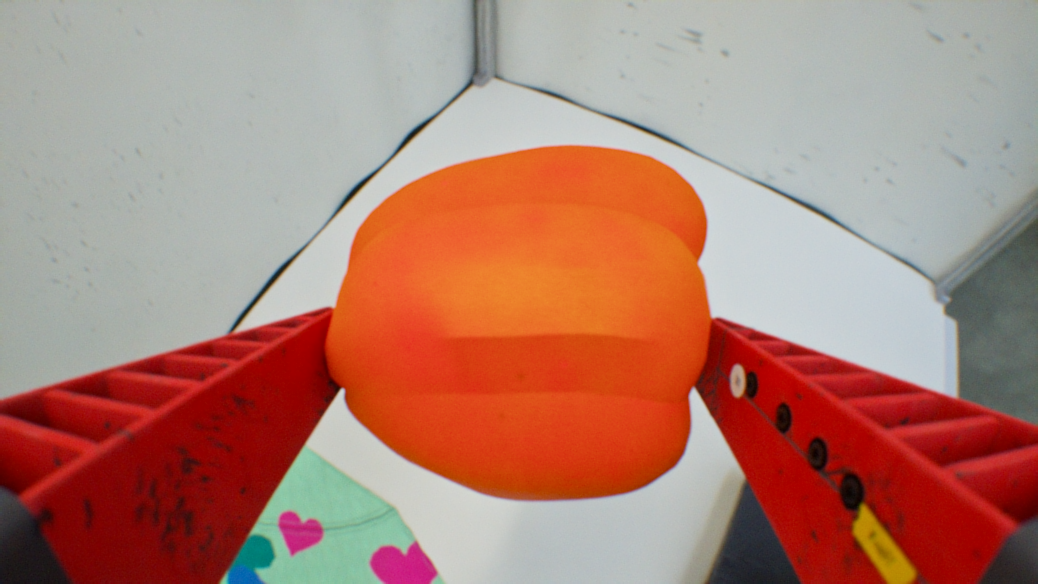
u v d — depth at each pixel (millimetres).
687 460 426
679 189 94
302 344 84
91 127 245
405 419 81
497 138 647
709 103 579
